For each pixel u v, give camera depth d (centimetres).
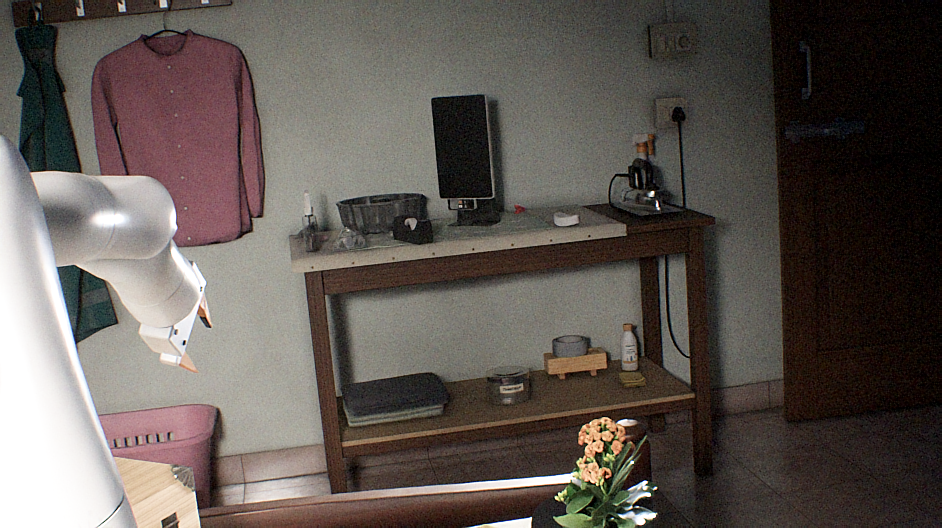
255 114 325.4
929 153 345.9
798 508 292.0
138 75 317.2
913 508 283.6
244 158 325.1
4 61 315.3
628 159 352.6
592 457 141.7
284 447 349.9
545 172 348.8
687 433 358.7
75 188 74.8
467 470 344.0
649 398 316.0
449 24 335.7
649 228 303.0
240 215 329.3
